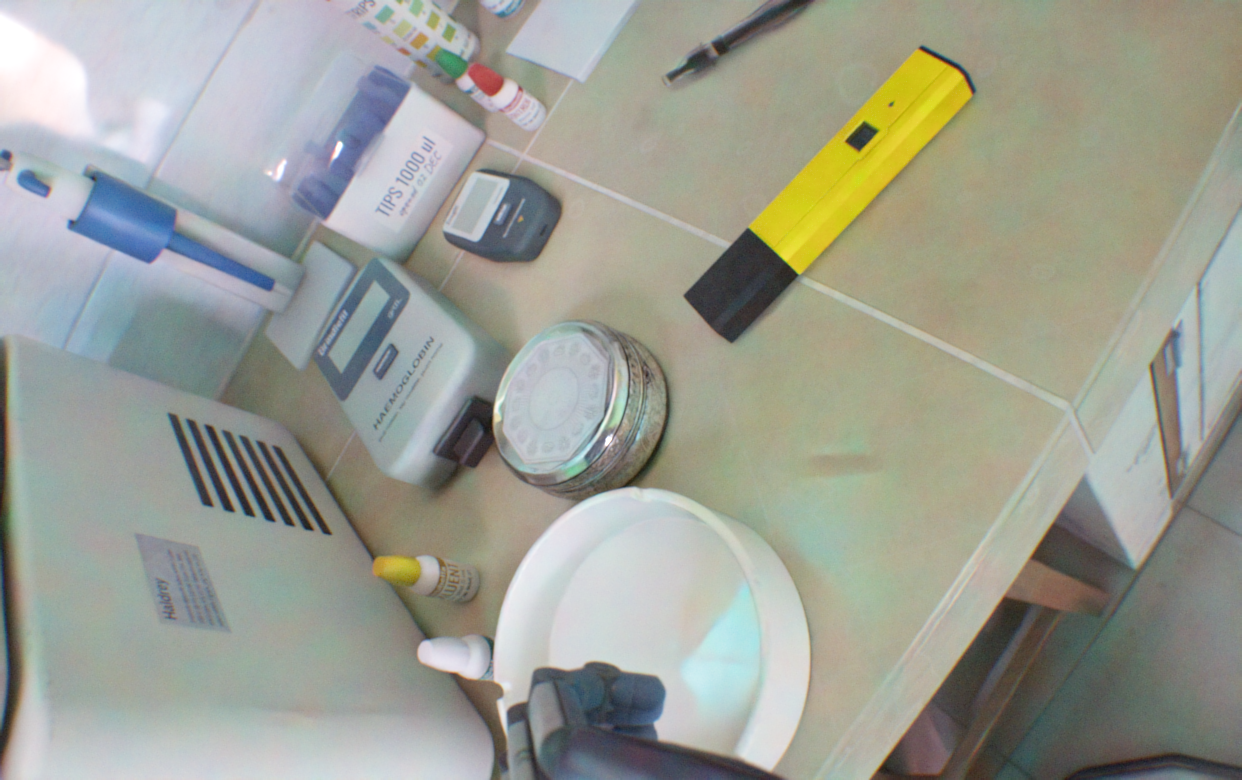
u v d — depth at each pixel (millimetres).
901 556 273
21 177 427
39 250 537
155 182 568
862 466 293
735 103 397
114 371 453
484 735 340
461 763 323
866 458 293
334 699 299
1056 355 260
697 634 305
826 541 292
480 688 374
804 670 274
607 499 320
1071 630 946
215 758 243
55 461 326
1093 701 901
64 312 566
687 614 311
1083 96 281
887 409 294
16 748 207
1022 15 308
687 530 324
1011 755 941
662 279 388
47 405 365
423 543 435
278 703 276
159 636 269
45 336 565
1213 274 514
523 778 175
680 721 297
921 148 316
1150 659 876
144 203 493
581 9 505
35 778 200
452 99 582
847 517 290
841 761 276
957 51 323
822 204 320
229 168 597
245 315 659
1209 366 649
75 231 475
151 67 530
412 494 455
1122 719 873
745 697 284
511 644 334
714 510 300
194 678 261
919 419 285
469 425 410
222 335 654
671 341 372
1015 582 625
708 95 411
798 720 272
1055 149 282
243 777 249
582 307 417
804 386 320
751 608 295
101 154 535
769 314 342
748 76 397
